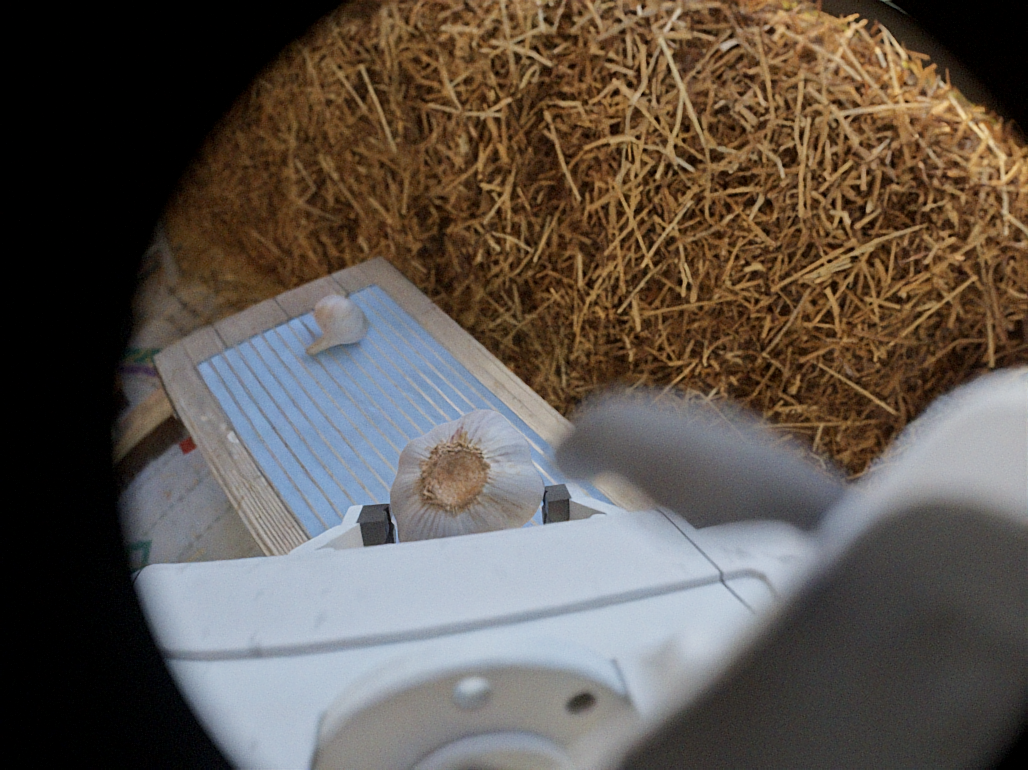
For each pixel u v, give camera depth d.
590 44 0.400
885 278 0.401
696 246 0.472
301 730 0.062
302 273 0.966
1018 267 0.357
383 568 0.106
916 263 0.405
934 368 0.540
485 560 0.112
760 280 0.463
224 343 0.431
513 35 0.411
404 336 0.496
